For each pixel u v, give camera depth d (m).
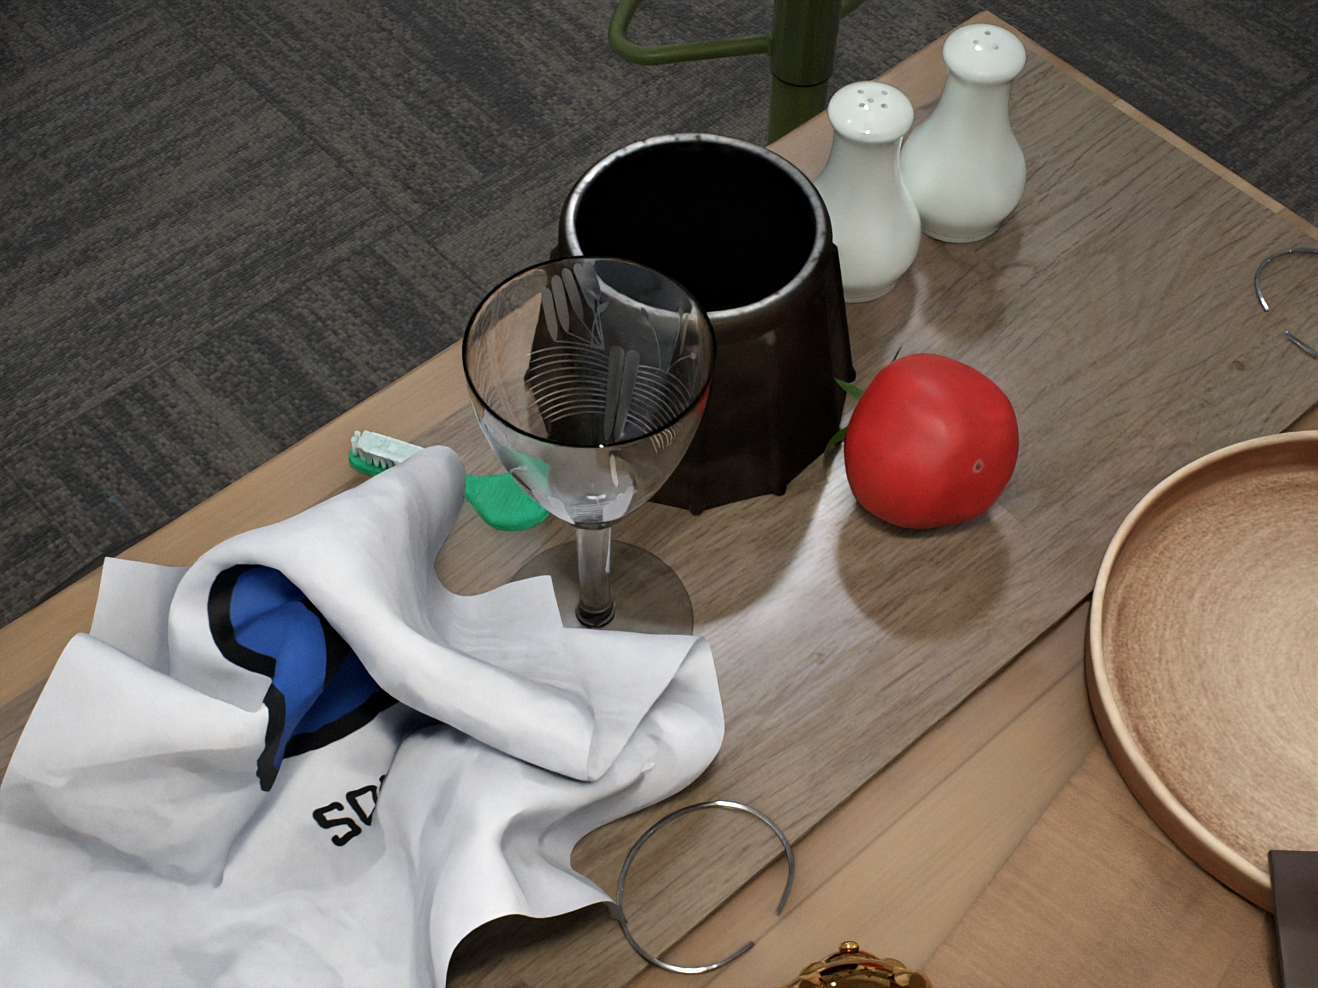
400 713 0.653
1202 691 0.656
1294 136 2.178
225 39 2.249
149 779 0.566
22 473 1.865
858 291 0.760
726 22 2.281
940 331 0.764
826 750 0.650
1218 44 2.271
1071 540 0.703
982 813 0.640
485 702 0.567
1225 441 0.732
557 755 0.568
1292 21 2.298
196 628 0.595
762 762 0.646
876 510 0.680
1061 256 0.789
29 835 0.576
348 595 0.569
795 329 0.669
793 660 0.671
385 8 2.287
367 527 0.595
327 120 2.170
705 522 0.706
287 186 2.106
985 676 0.668
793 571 0.693
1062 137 0.832
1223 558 0.690
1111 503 0.714
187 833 0.583
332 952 0.597
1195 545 0.693
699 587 0.689
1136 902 0.617
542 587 0.678
